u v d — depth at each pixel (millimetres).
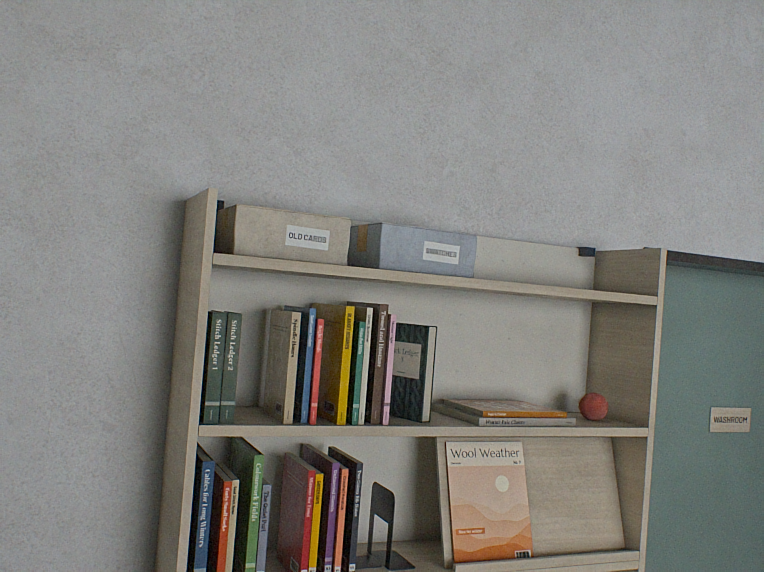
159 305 1615
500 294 1948
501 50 1955
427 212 1873
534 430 1705
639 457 1861
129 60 1584
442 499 1711
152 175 1606
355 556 1557
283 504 1635
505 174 1964
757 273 2419
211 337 1420
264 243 1477
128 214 1587
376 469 1812
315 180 1754
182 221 1632
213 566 1466
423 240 1618
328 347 1605
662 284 1853
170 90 1619
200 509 1415
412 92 1853
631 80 2131
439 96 1883
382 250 1575
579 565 1761
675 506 2395
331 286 1760
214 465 1566
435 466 1877
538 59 2002
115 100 1574
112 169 1573
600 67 2086
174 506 1458
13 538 1506
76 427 1551
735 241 2303
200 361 1400
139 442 1601
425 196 1870
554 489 1841
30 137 1509
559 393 2028
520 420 1709
